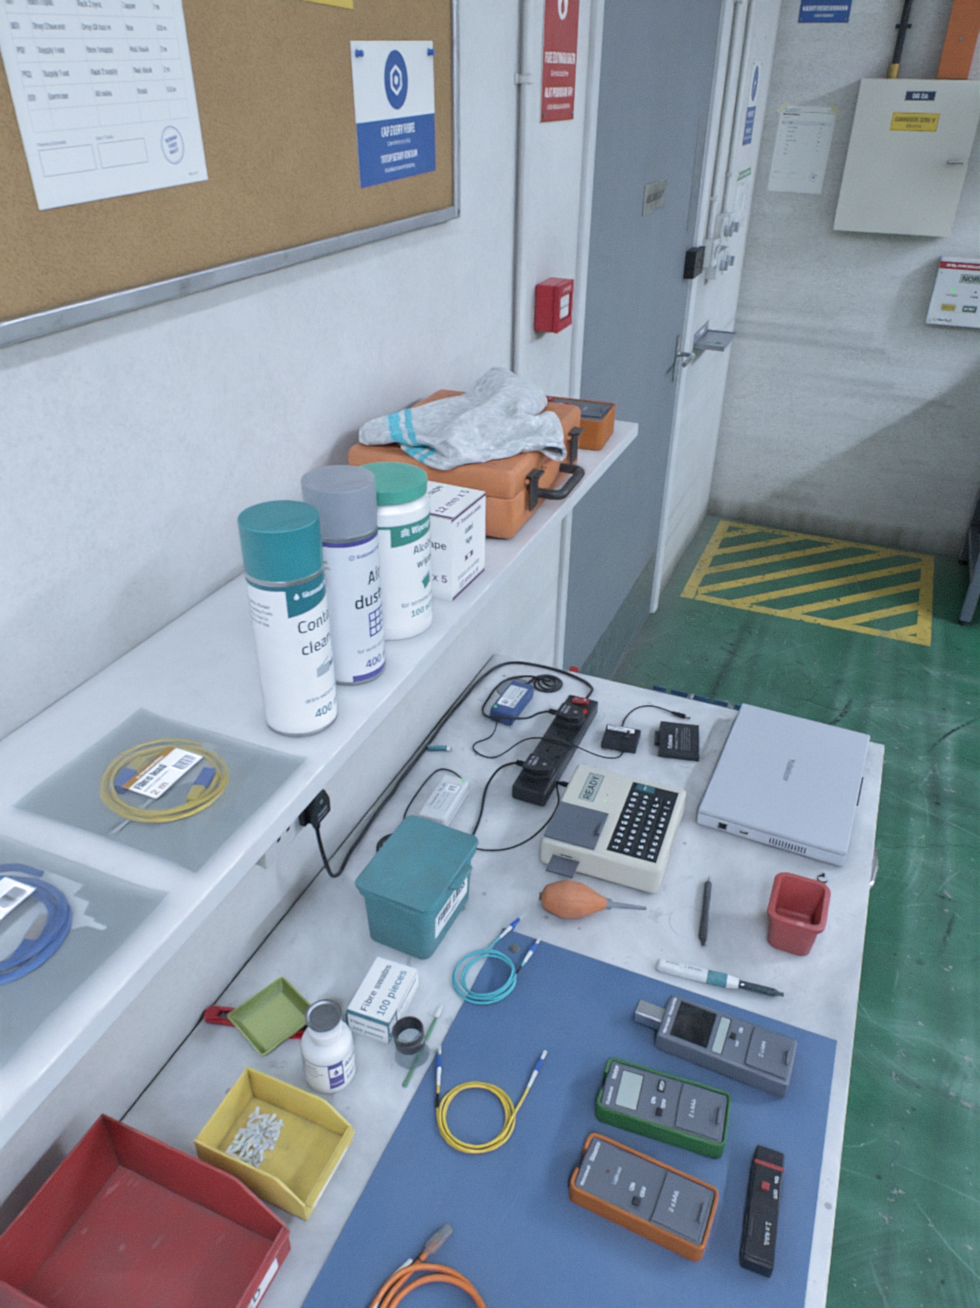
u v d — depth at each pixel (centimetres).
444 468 114.2
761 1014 124.5
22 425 77.3
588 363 220.2
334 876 139.9
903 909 238.1
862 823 156.6
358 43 106.4
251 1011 122.1
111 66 76.0
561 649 248.2
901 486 408.7
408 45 116.1
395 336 131.8
